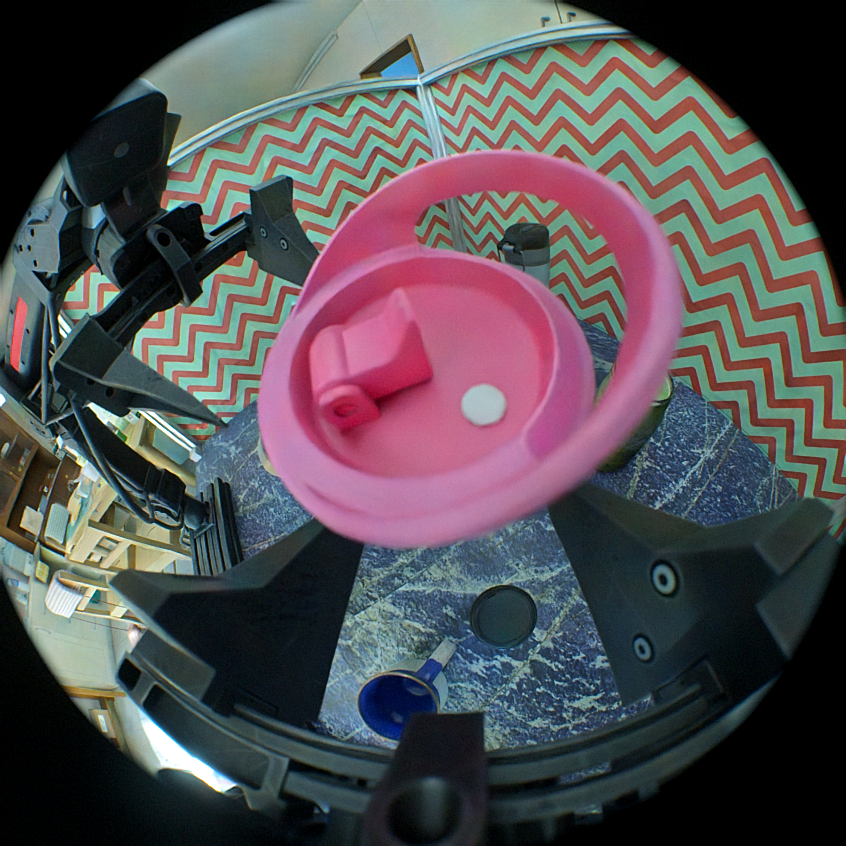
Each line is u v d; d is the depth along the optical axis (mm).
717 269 200
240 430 609
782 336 136
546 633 242
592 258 412
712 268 207
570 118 215
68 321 217
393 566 344
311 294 56
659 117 105
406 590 320
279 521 427
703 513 244
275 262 126
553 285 551
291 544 61
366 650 276
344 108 310
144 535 830
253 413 634
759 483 211
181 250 78
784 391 160
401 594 318
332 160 396
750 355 209
